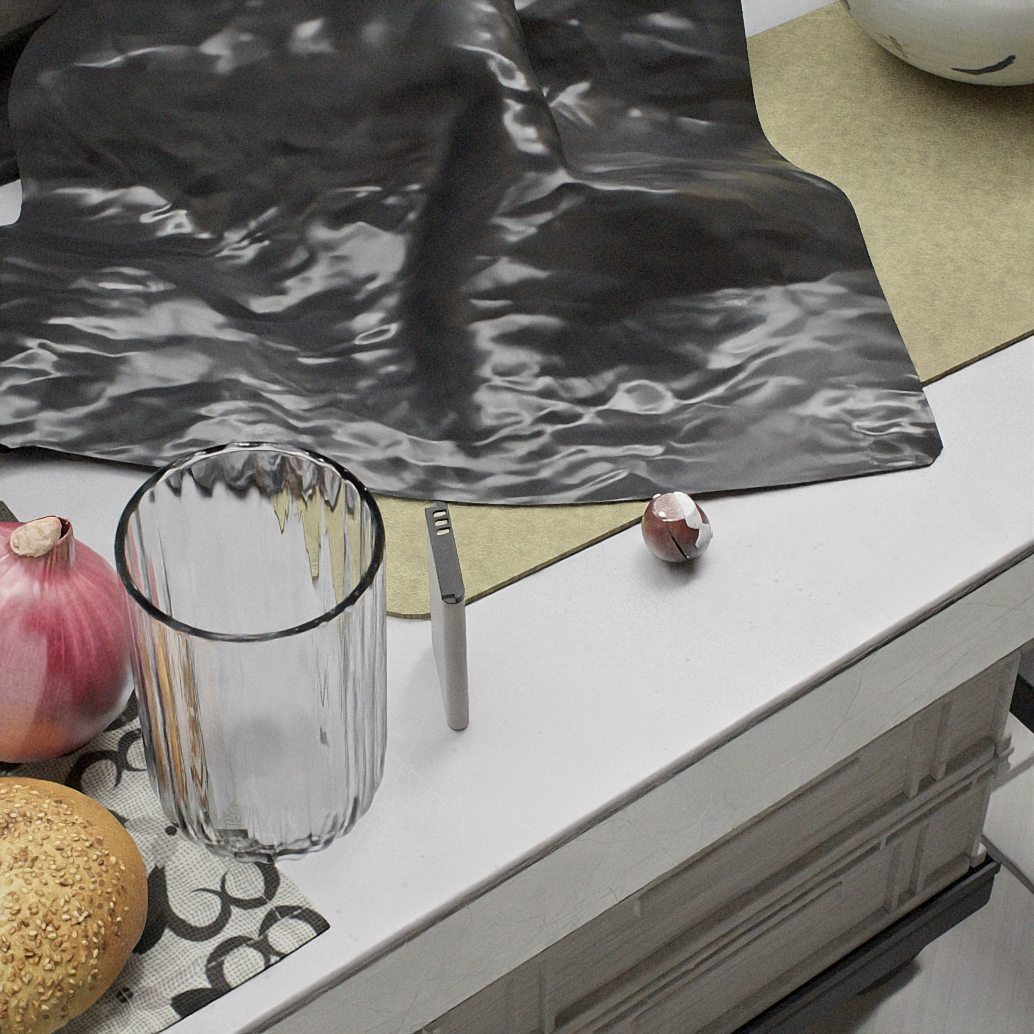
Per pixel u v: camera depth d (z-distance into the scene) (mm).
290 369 807
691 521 749
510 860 697
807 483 784
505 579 757
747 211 818
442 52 810
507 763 718
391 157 824
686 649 743
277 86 834
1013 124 887
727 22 881
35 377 794
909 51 869
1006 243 849
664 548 752
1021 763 1826
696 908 1376
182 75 845
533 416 789
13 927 643
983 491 781
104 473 789
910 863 1518
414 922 685
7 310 810
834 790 1361
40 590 681
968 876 1573
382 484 778
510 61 806
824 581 759
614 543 769
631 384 795
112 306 811
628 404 792
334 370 810
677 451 785
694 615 751
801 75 905
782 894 1415
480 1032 1312
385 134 823
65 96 854
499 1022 1318
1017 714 1682
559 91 849
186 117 847
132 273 823
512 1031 1323
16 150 863
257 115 839
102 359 800
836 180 869
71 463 792
